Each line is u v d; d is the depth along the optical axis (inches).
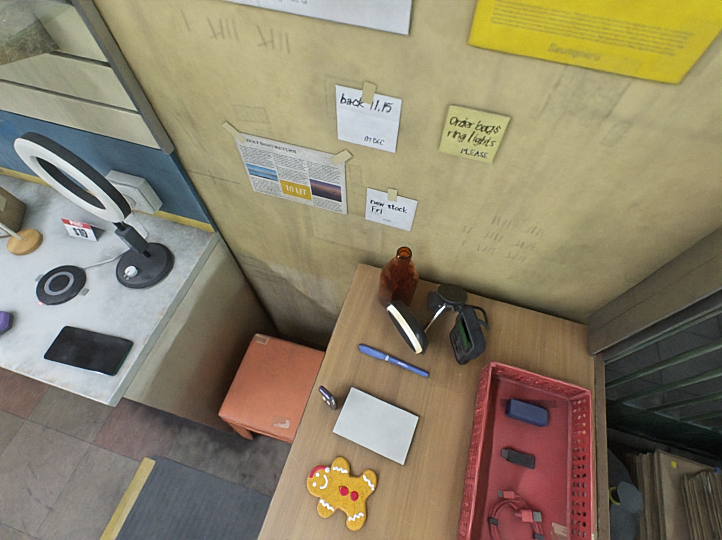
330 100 19.75
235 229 35.53
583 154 18.06
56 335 30.45
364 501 22.96
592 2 12.86
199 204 32.34
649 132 16.23
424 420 25.74
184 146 26.89
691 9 12.25
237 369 50.27
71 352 29.42
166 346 33.17
